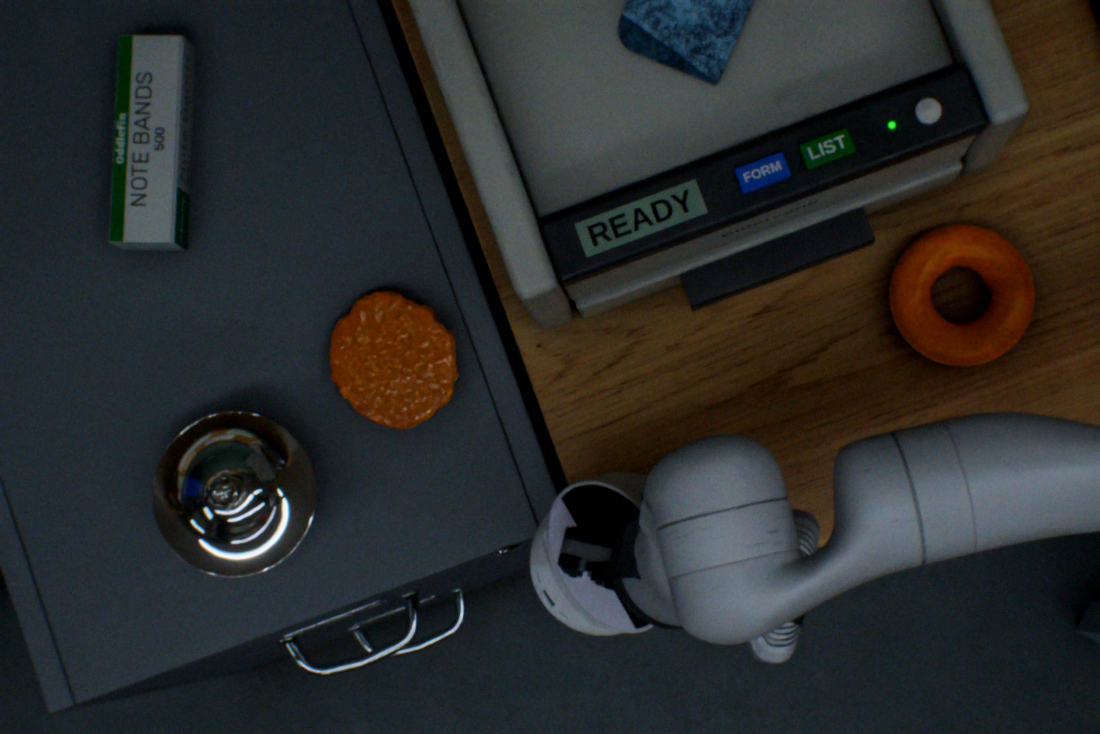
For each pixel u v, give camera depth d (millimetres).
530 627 2275
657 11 1407
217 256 1604
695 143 1402
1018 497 1032
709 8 1405
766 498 1044
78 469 1595
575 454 1558
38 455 1599
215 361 1596
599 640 2268
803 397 1550
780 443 1548
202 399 1593
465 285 1587
